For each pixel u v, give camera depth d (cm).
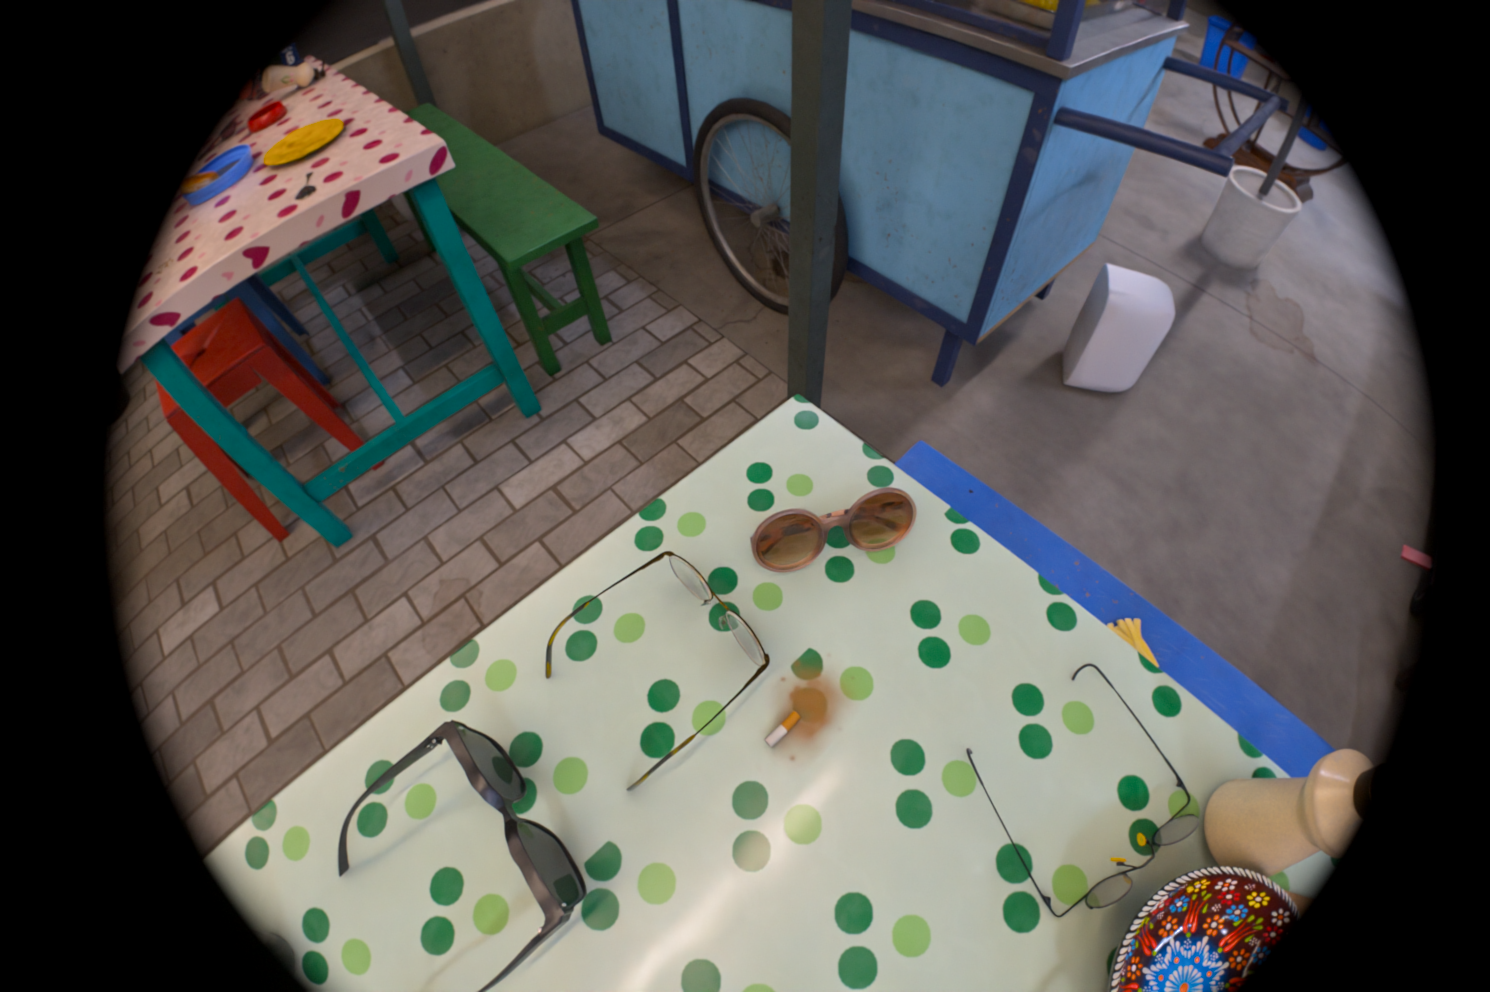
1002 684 44.1
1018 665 44.9
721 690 44.3
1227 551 132.1
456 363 170.3
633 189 221.2
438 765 41.2
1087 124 89.5
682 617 47.5
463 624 125.5
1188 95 287.1
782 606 47.9
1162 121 262.9
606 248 199.6
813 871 37.5
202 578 131.5
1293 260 199.7
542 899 31.8
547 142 247.3
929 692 44.0
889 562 50.0
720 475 55.2
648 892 36.9
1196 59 328.9
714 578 49.4
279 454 153.0
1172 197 220.4
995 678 44.4
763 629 46.9
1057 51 82.9
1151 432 152.2
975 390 160.7
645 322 178.0
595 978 34.0
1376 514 136.7
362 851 37.7
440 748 41.9
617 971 34.3
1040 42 86.1
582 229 132.2
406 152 94.9
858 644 46.1
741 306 181.2
